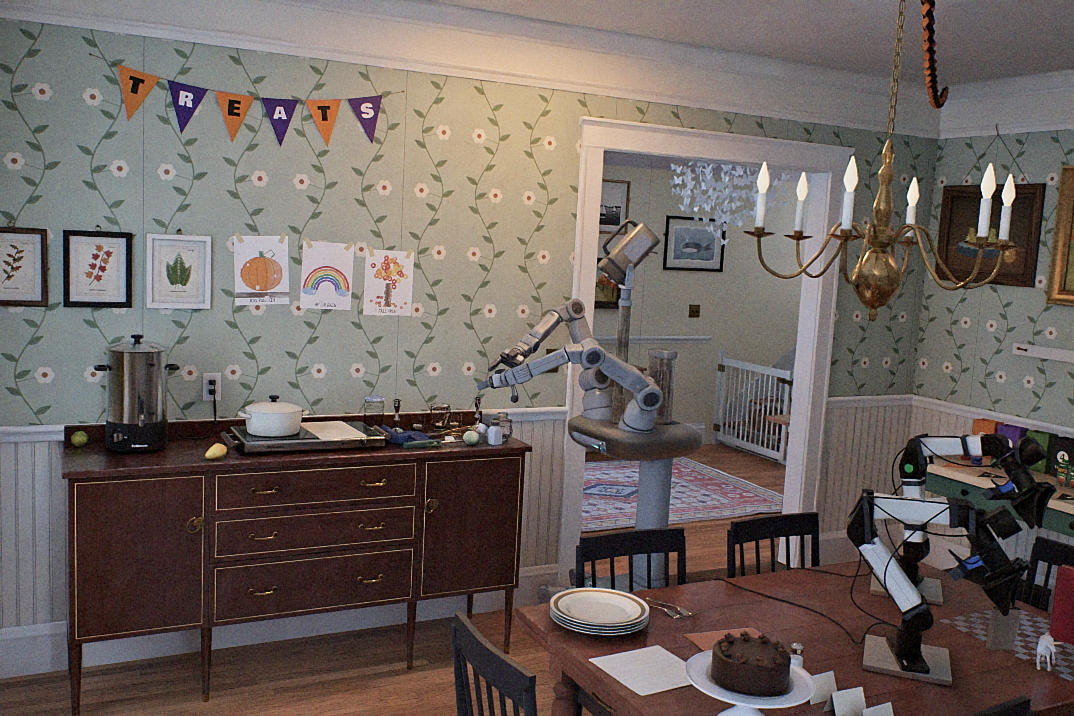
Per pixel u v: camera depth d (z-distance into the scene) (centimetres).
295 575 373.1
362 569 385.0
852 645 262.9
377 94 414.1
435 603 456.3
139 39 370.7
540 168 452.7
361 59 408.1
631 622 257.9
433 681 394.3
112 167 372.4
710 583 305.0
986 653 262.3
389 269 426.6
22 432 368.6
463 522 402.1
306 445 374.6
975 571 505.8
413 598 396.6
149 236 379.9
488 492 405.4
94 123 367.7
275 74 394.5
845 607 290.7
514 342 458.6
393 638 433.5
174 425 390.2
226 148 389.9
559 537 482.7
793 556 556.5
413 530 392.5
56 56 359.2
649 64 471.2
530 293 458.9
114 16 365.9
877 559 251.2
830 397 551.1
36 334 368.4
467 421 447.5
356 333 423.9
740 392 897.8
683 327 862.5
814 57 488.6
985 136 535.0
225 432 383.8
